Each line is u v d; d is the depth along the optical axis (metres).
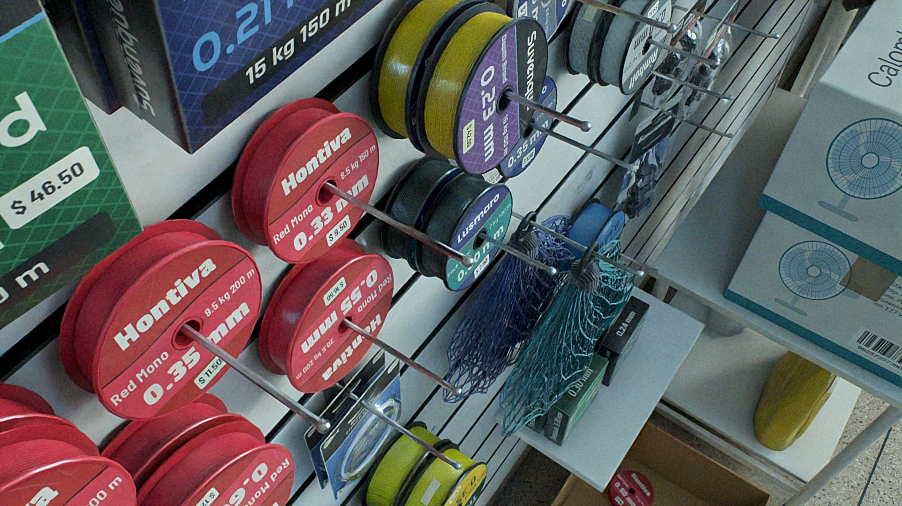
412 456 0.689
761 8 1.230
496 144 0.402
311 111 0.346
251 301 0.337
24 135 0.142
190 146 0.209
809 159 0.878
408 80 0.371
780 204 0.948
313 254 0.369
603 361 0.976
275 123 0.336
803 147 0.872
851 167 0.850
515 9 0.420
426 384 0.724
